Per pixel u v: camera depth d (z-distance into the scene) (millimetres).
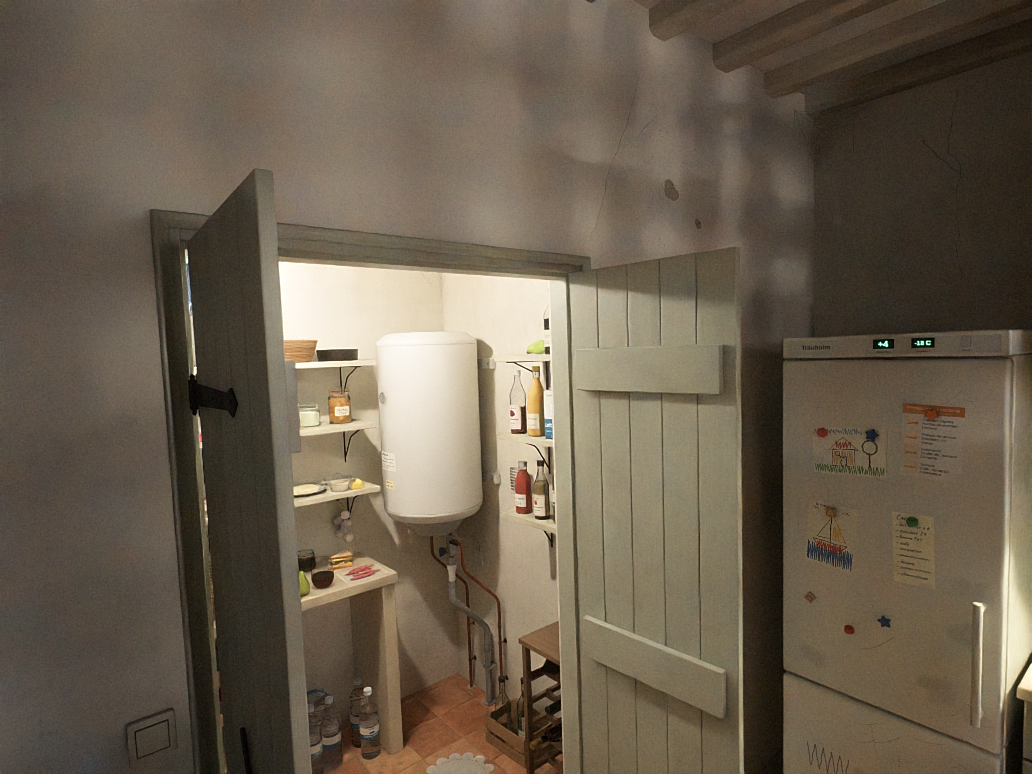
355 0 1182
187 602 1007
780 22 1815
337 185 1172
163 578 1000
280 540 658
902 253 2287
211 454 959
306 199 1133
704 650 1374
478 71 1380
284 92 1100
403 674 3183
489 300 2927
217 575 998
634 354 1430
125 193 947
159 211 960
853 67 2032
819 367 1882
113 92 932
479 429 2905
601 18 1641
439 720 2976
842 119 2415
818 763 1980
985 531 1583
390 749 2726
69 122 898
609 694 1599
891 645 1781
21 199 866
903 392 1707
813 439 1912
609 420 1527
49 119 883
